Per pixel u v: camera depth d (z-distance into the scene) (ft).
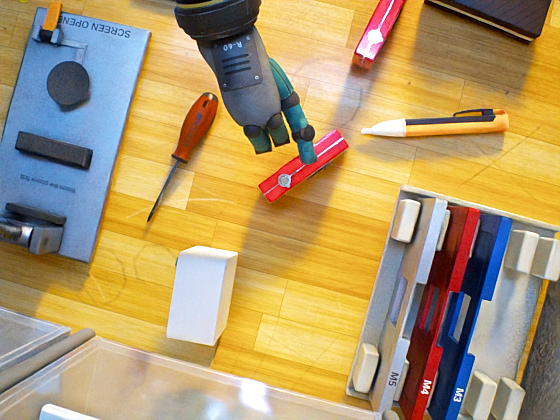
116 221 2.455
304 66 2.415
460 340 2.092
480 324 2.361
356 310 2.411
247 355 2.433
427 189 2.395
